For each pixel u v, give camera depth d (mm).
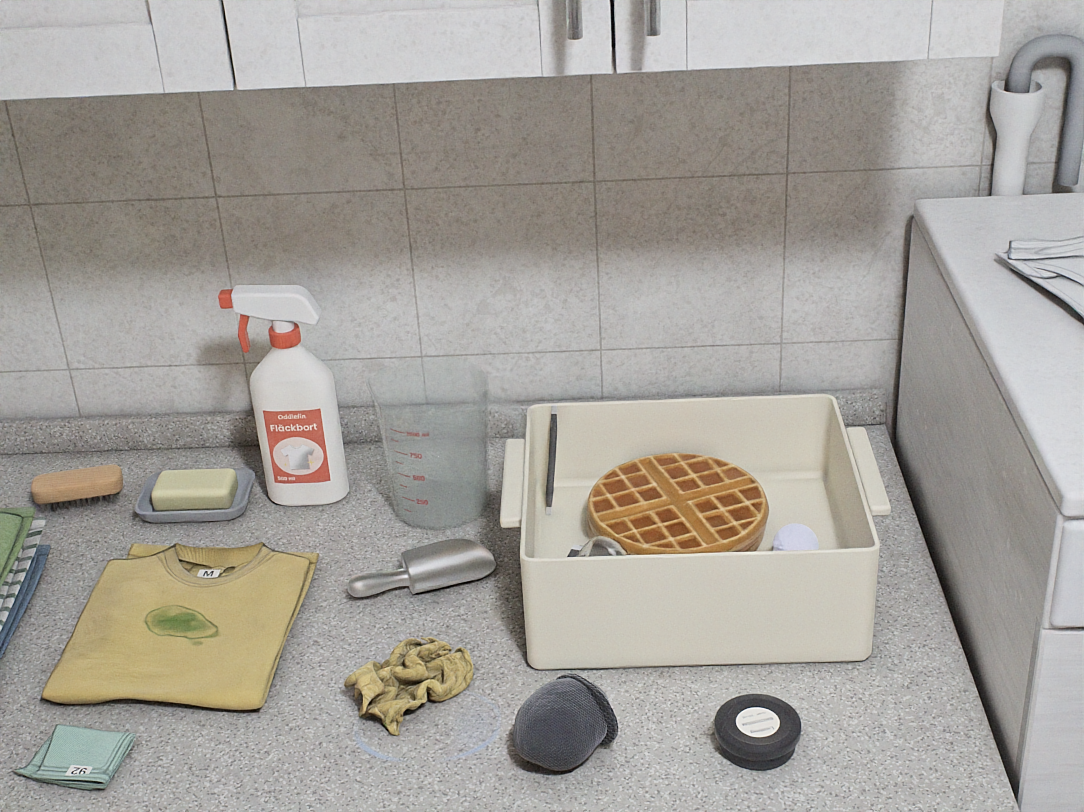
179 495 1600
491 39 1169
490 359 1688
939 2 1148
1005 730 1258
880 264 1621
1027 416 1170
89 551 1567
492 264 1629
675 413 1532
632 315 1657
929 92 1525
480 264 1630
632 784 1237
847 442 1439
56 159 1578
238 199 1597
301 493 1609
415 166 1575
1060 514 1090
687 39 1166
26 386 1717
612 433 1546
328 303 1657
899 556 1487
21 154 1576
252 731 1316
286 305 1509
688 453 1556
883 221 1596
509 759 1269
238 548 1526
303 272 1638
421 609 1453
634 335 1670
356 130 1556
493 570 1492
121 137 1565
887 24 1157
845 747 1261
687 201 1589
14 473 1708
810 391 1696
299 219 1607
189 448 1736
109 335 1682
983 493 1304
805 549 1403
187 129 1559
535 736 1221
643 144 1558
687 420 1536
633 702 1323
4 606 1428
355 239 1618
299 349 1542
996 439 1254
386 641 1414
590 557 1300
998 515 1256
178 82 1191
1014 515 1207
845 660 1351
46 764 1279
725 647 1345
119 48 1178
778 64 1175
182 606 1446
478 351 1683
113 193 1596
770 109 1537
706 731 1286
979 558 1326
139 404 1726
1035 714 1178
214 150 1570
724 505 1460
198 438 1729
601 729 1242
